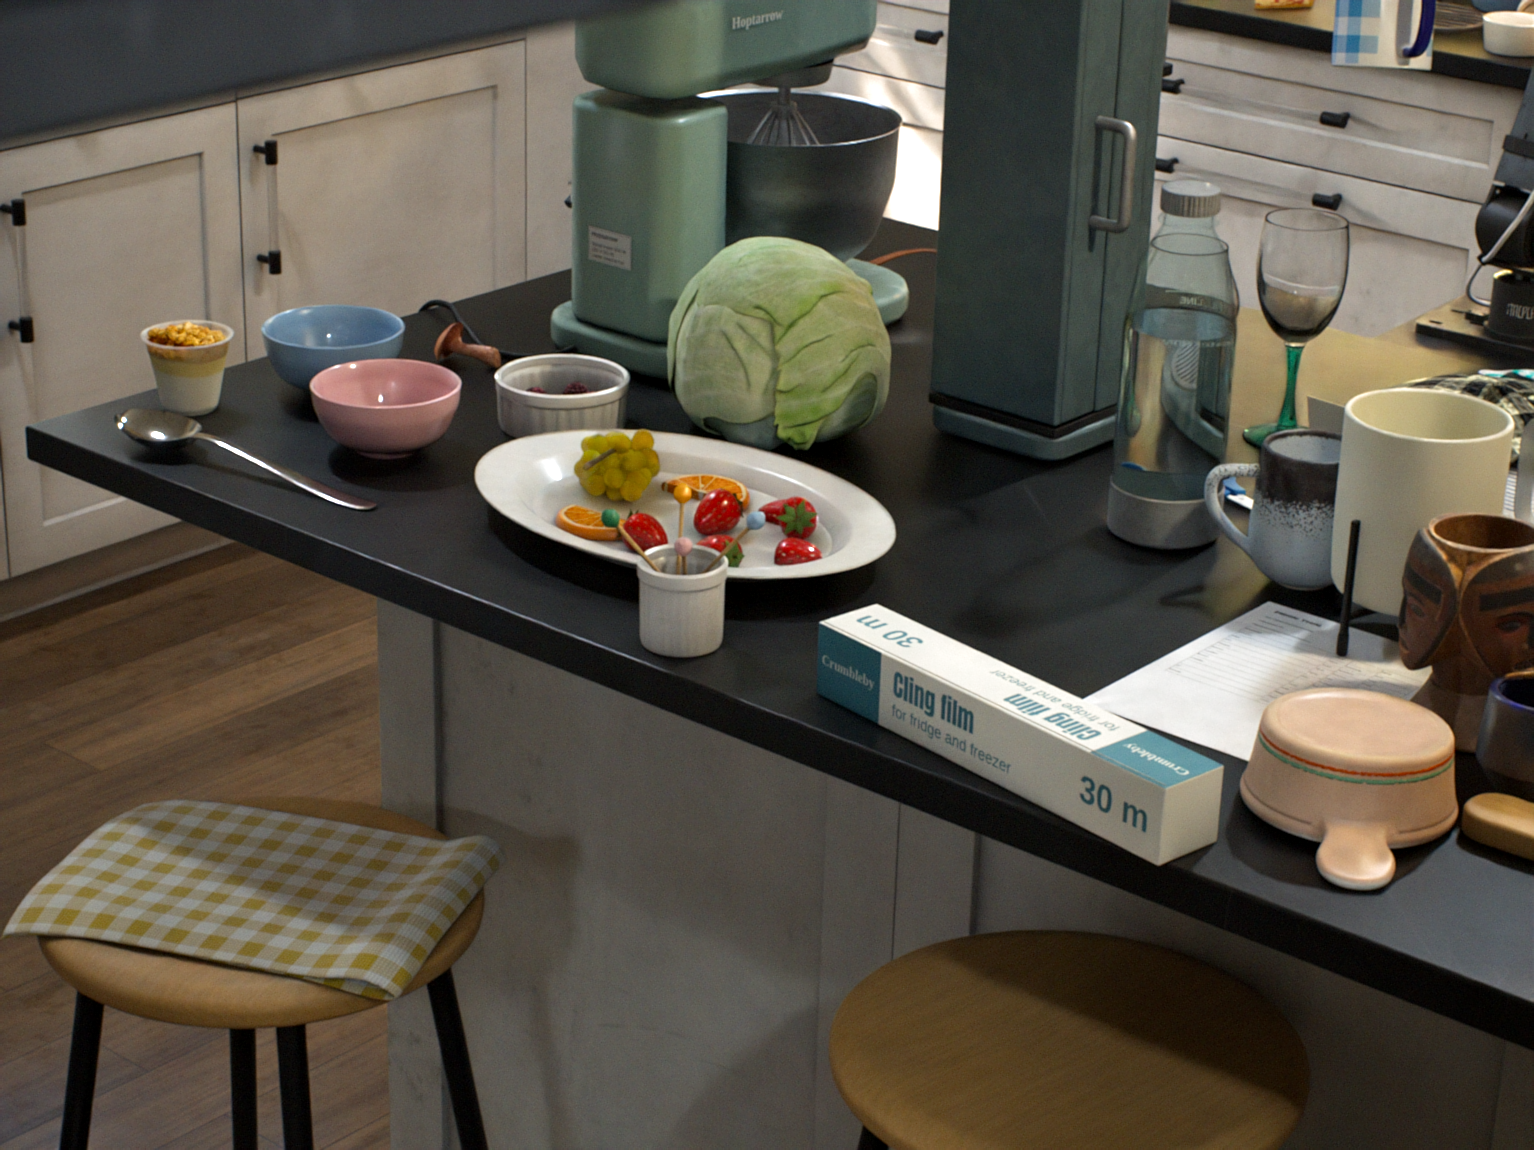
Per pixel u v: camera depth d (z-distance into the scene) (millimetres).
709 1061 2670
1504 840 1819
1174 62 4240
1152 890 1810
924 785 1909
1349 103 4076
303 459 2396
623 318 2596
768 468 2344
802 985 2565
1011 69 2339
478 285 4837
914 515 2319
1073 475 2411
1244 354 2715
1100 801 1819
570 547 2239
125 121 256
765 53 2569
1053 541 2277
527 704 2697
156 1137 3139
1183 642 2106
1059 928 2356
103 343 4280
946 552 2250
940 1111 2027
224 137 4340
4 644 4295
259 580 4541
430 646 2749
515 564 2205
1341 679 2053
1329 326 4194
